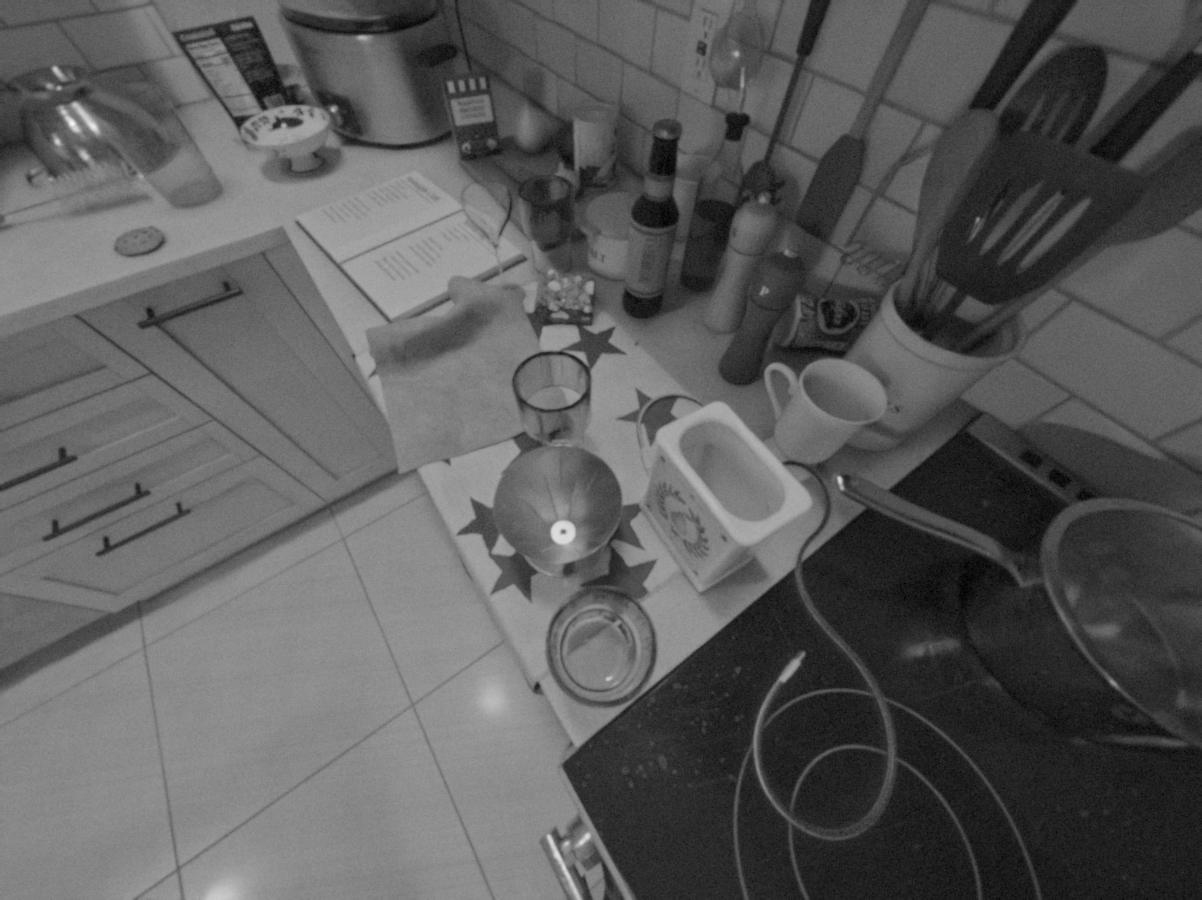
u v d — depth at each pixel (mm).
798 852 324
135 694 1174
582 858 354
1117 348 407
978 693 379
